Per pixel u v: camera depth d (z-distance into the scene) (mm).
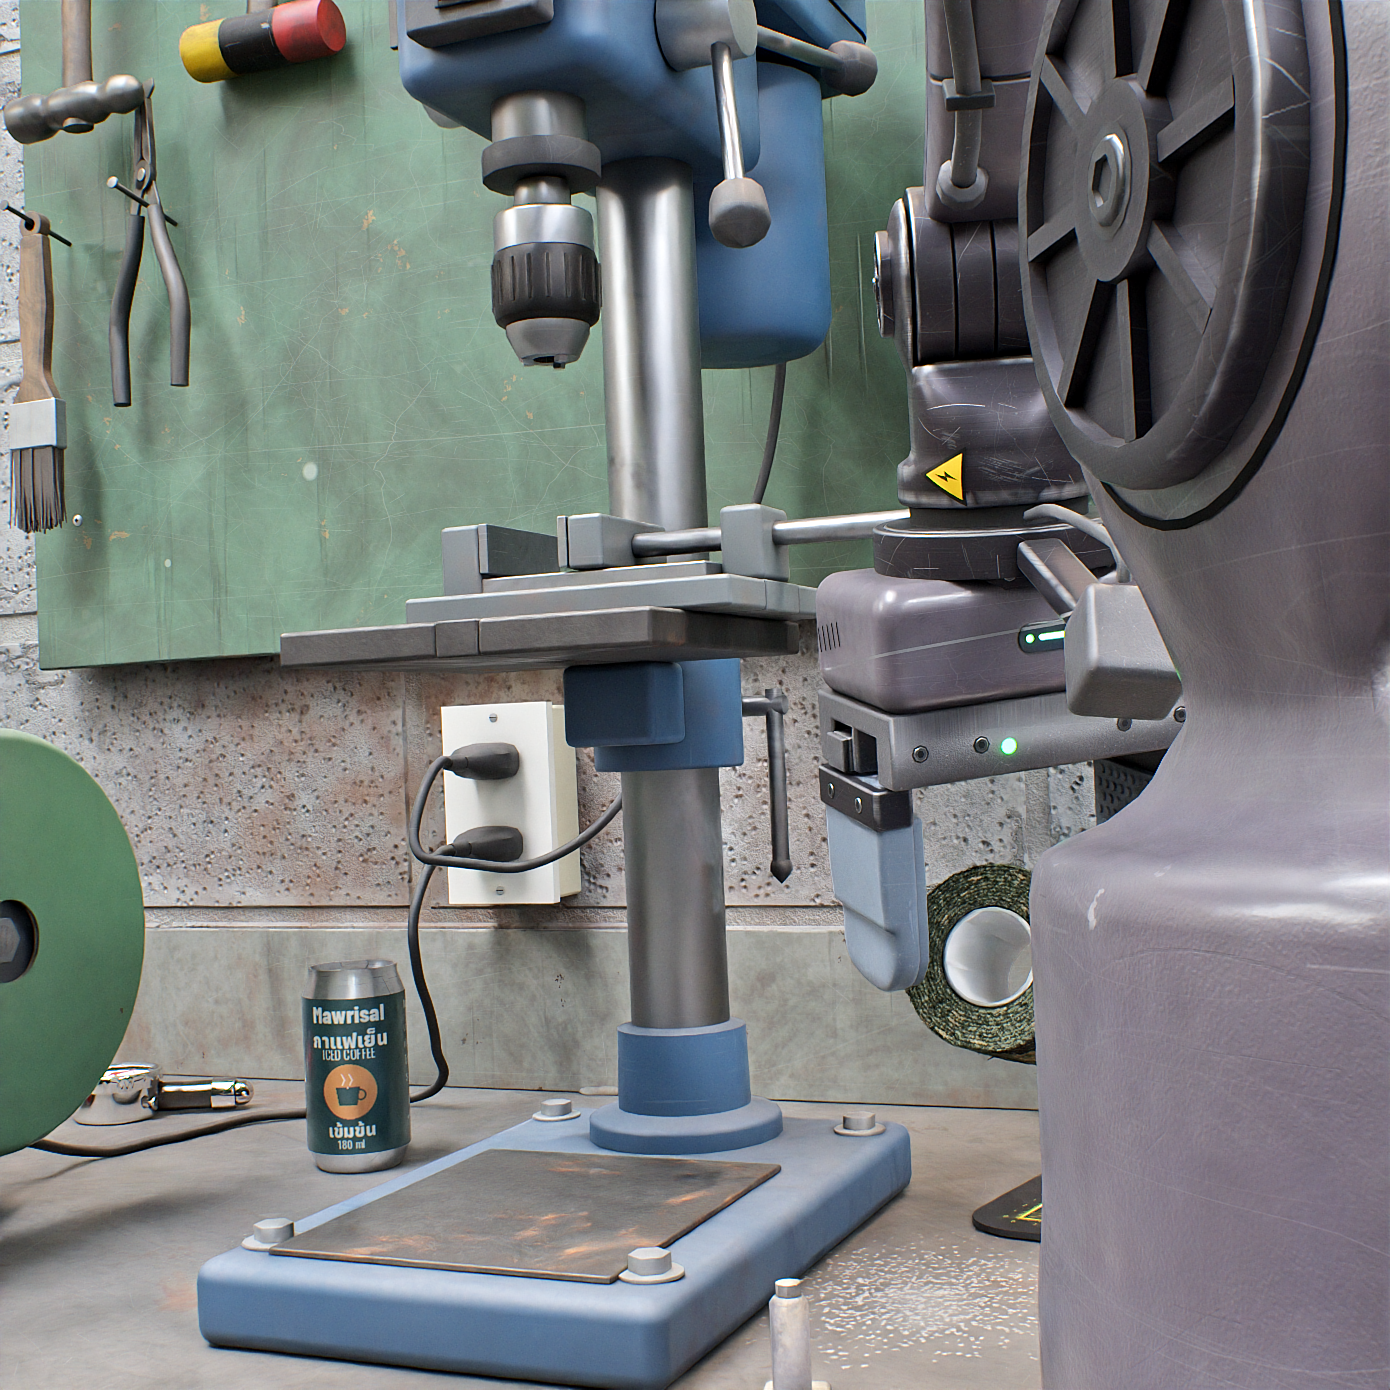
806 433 1043
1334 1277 115
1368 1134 113
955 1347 637
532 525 1111
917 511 503
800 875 1079
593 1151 824
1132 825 152
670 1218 692
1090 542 483
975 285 476
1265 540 132
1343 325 119
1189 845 136
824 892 1073
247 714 1236
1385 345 117
